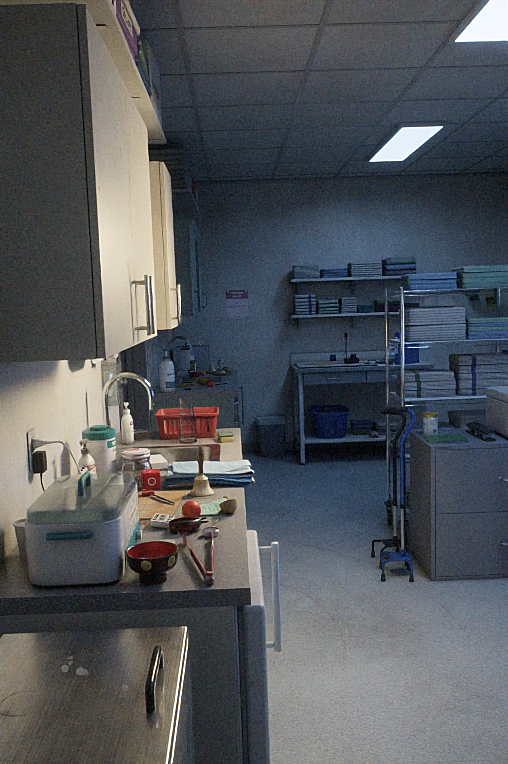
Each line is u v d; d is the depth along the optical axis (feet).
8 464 6.127
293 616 11.301
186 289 15.978
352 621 11.055
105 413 9.442
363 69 11.981
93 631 4.807
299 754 7.871
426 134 16.616
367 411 23.521
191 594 5.150
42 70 4.717
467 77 12.657
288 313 23.093
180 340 23.110
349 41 10.675
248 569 5.507
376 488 18.662
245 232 22.766
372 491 18.388
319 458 22.386
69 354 4.935
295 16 9.660
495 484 12.323
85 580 5.247
